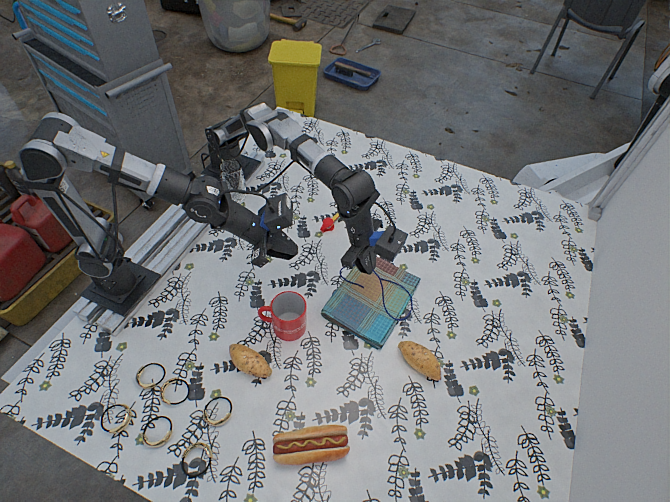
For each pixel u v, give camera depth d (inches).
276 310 39.56
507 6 169.28
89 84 72.84
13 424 66.24
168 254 43.21
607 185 48.33
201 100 120.72
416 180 53.67
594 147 116.22
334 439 32.68
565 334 41.30
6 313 71.81
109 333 39.08
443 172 54.84
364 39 147.10
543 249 47.74
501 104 126.78
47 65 79.34
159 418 34.76
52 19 71.63
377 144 57.67
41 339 38.54
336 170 33.53
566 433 35.60
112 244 36.21
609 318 37.74
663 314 29.79
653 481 24.33
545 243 48.30
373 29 151.91
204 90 123.79
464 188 53.20
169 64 76.47
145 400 35.58
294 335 38.65
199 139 110.24
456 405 36.58
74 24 68.43
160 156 88.82
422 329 40.89
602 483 29.14
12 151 104.06
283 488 32.13
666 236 33.52
